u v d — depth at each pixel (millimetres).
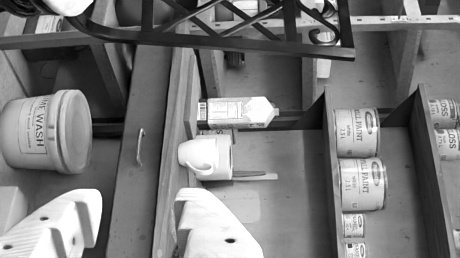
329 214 2070
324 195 2176
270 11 1184
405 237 2048
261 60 2584
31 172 2229
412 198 2134
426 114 2012
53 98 1971
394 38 2431
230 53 2623
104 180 2296
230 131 2129
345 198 1951
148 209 1545
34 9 997
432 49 2542
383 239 2053
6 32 2124
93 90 2569
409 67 2139
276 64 2563
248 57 2600
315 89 2258
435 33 2596
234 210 1944
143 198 1565
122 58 2324
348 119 2080
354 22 1973
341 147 2082
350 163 1984
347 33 1164
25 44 1971
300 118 2275
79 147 2068
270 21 2007
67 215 110
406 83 2212
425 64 2496
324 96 2133
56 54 2265
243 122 2017
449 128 2108
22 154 1970
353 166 1971
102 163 2343
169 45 1165
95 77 2613
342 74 2500
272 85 2497
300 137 2334
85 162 2120
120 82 2287
